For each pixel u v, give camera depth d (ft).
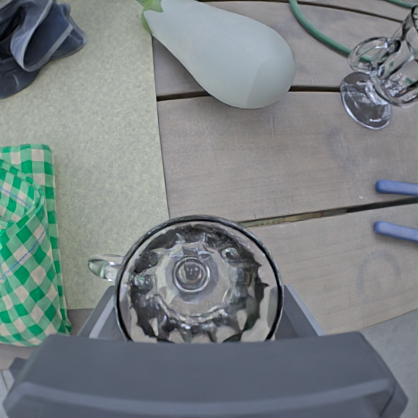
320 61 0.922
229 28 0.645
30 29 0.677
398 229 0.859
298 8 0.902
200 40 0.679
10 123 0.822
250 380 0.215
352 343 0.248
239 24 0.646
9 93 0.805
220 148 0.876
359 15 0.957
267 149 0.887
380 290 0.893
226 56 0.652
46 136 0.831
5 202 0.714
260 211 0.875
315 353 0.241
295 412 0.188
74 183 0.831
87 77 0.850
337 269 0.884
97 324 0.340
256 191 0.877
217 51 0.659
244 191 0.874
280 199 0.881
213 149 0.874
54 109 0.837
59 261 0.778
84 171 0.835
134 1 0.877
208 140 0.875
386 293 0.894
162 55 0.880
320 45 0.927
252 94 0.698
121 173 0.843
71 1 0.860
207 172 0.869
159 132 0.865
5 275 0.618
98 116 0.847
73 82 0.846
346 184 0.901
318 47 0.925
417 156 0.934
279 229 0.876
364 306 0.885
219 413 0.189
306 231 0.882
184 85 0.879
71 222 0.824
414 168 0.929
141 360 0.234
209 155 0.872
